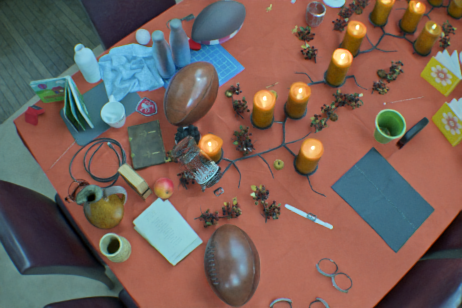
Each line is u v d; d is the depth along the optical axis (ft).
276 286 4.614
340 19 5.791
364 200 4.943
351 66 5.645
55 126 5.375
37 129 5.362
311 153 4.572
